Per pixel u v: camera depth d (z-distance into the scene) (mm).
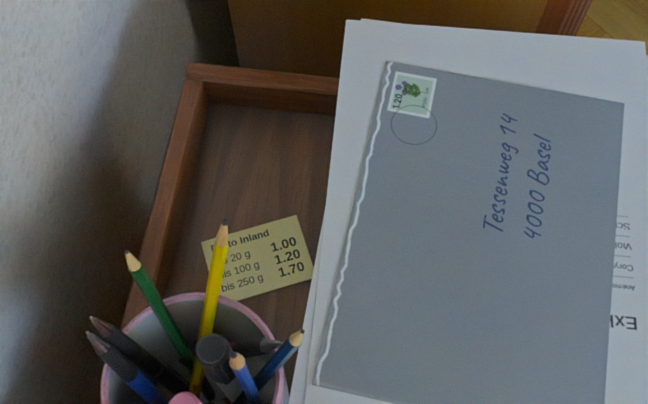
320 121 599
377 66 517
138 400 470
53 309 581
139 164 749
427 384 422
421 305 442
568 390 420
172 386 468
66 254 593
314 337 436
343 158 487
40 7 500
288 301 535
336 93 571
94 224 646
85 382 671
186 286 541
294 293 538
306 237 556
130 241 750
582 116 496
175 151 550
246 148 589
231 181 577
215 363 375
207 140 593
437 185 476
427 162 483
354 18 799
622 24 1561
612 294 444
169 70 813
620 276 449
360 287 448
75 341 635
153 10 735
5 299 500
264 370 411
